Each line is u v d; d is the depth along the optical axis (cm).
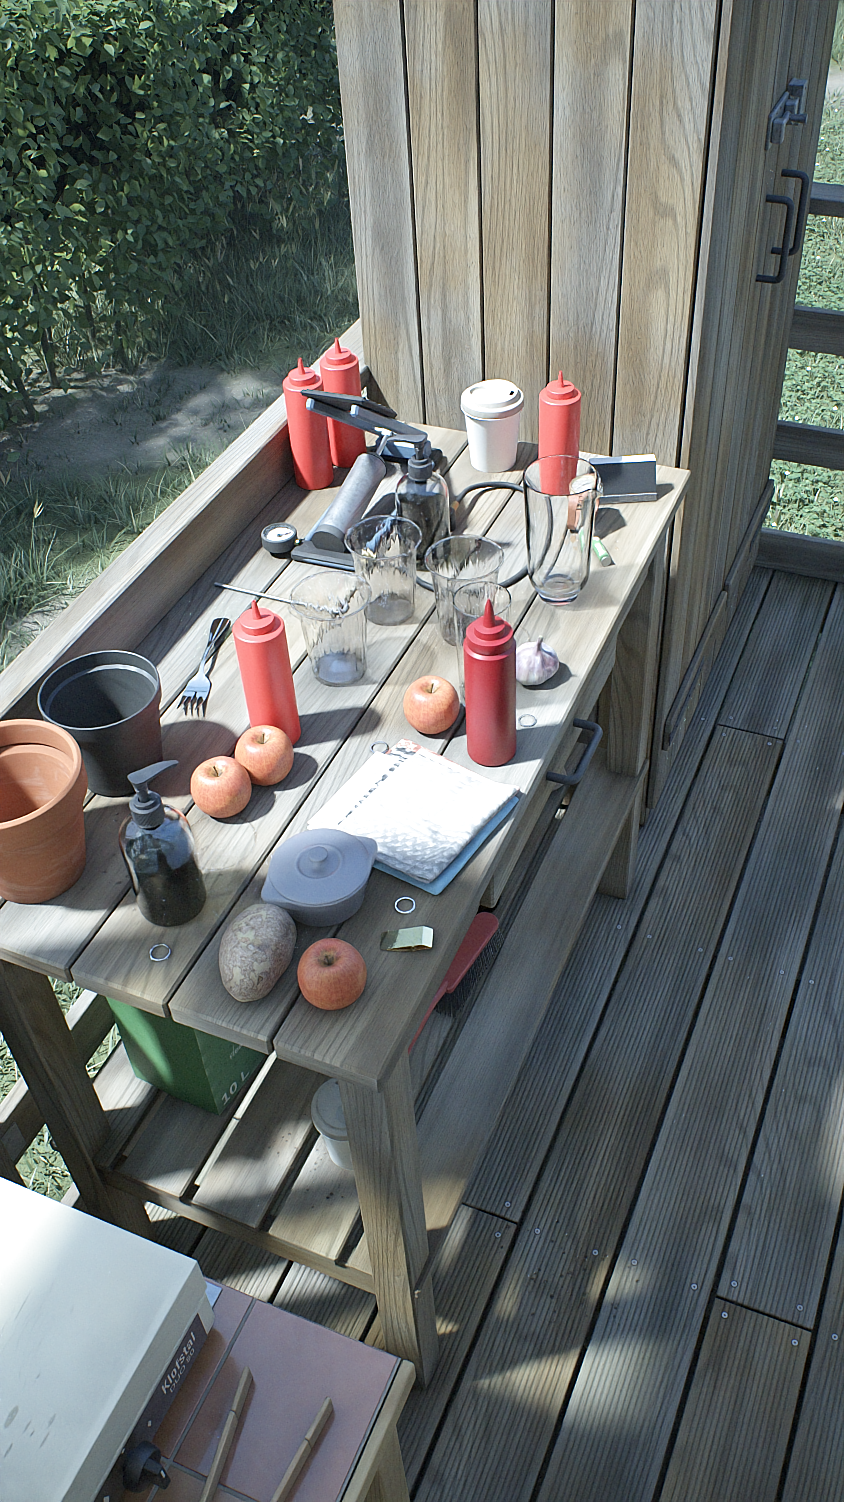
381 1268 152.7
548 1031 218.0
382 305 196.0
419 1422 173.1
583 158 169.2
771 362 248.7
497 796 135.3
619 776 216.2
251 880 132.4
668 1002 221.0
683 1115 205.0
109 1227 106.6
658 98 160.5
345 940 125.1
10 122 441.6
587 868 201.7
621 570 167.3
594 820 209.1
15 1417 95.7
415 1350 166.7
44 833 121.6
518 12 160.2
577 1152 201.3
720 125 159.9
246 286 563.5
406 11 165.6
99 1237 106.0
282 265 564.7
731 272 188.0
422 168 179.0
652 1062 212.5
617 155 167.2
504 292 186.5
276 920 120.7
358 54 171.8
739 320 204.0
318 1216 161.6
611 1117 205.5
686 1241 189.8
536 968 188.1
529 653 149.3
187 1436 106.0
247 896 129.8
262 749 137.6
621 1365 177.2
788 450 287.7
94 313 542.7
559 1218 193.5
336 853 126.2
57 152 470.8
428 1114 171.5
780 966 225.2
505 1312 183.5
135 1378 98.3
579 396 169.4
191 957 124.5
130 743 135.6
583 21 157.9
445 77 169.3
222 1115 172.8
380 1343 181.1
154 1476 98.7
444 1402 174.8
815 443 284.0
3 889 128.5
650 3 153.6
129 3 447.6
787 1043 213.8
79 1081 161.1
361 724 147.9
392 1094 125.4
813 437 283.3
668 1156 199.9
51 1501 91.3
